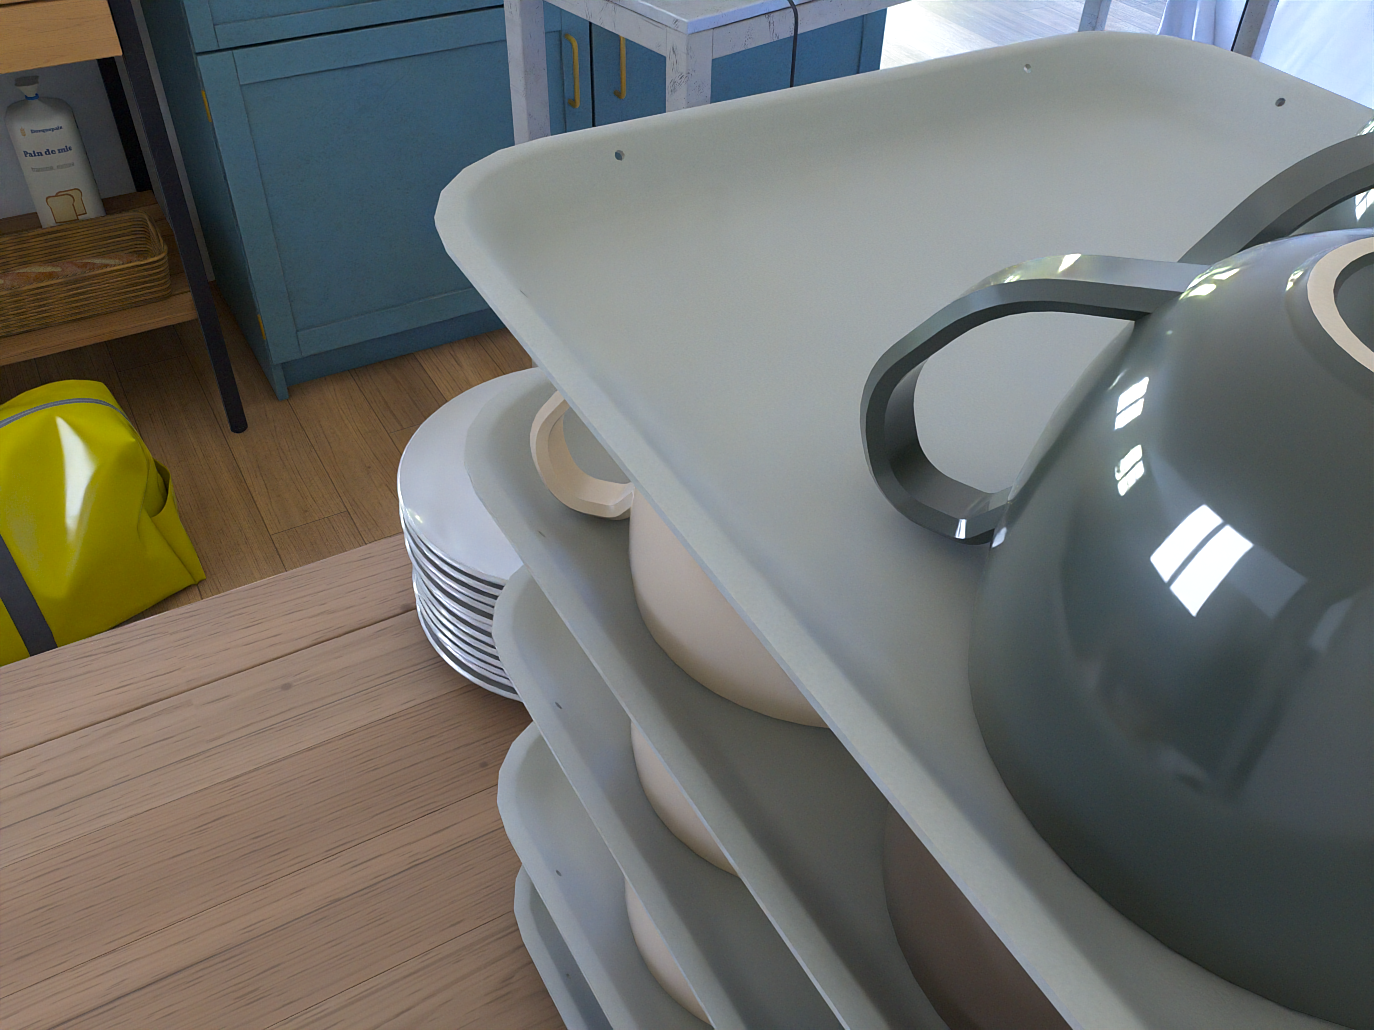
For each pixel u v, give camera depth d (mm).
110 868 579
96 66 2287
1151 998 173
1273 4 2251
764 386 293
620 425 251
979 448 276
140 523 1790
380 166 2126
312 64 1957
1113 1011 157
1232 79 419
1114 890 184
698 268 335
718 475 266
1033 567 189
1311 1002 171
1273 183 251
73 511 1701
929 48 3838
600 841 493
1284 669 152
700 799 283
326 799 612
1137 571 167
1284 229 246
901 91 403
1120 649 169
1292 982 170
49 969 540
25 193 2354
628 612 352
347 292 2238
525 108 1693
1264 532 153
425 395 2342
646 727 299
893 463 248
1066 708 181
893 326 315
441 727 648
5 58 1679
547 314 306
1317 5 3270
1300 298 171
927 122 406
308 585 728
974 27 3995
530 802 495
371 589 727
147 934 554
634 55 2251
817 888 281
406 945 552
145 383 2351
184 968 542
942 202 370
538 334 277
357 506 2088
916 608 236
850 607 236
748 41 1432
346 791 616
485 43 2092
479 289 294
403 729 647
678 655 333
